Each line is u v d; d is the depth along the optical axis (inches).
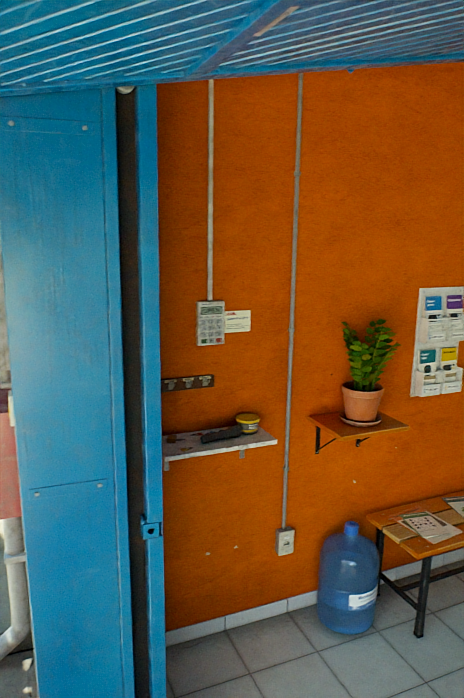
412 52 55.72
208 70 49.12
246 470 93.96
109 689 64.80
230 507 94.29
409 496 110.54
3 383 68.14
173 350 84.19
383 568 112.04
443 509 107.10
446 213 99.11
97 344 55.58
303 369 94.14
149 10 32.03
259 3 33.60
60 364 54.72
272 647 95.25
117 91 52.96
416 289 100.07
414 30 45.84
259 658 92.77
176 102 76.56
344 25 41.34
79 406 56.30
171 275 81.57
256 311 88.31
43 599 59.43
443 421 109.81
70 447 56.88
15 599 86.95
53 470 56.77
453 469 113.90
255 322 88.66
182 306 83.26
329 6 36.18
